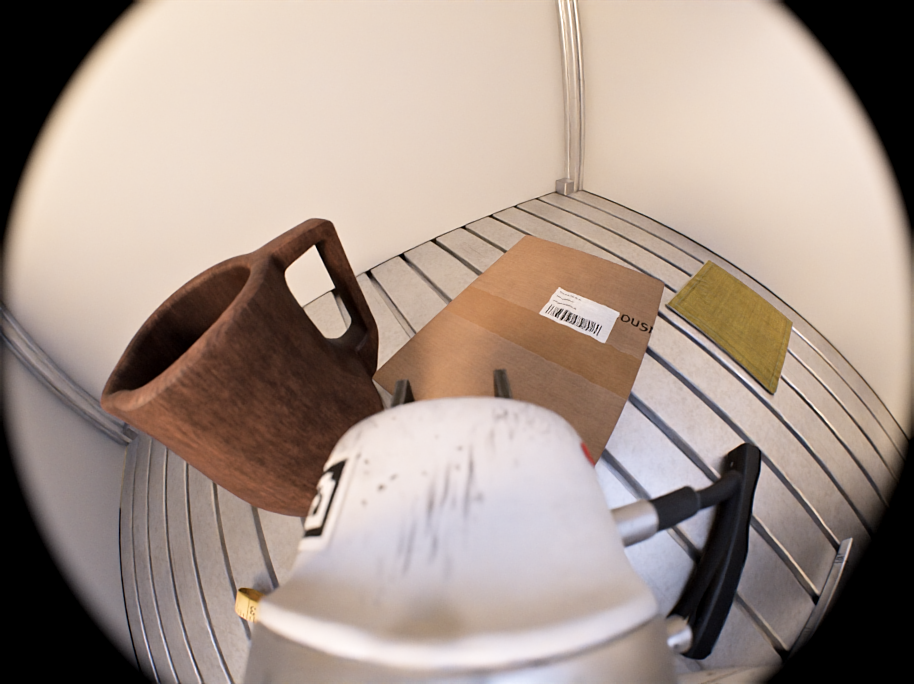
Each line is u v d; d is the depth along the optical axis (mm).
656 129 292
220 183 213
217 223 236
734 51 106
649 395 206
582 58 297
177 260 223
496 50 268
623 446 184
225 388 77
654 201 377
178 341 115
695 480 148
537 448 52
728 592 69
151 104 102
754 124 154
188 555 140
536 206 465
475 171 393
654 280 292
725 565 84
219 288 128
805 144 103
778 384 167
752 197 216
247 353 85
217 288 127
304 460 113
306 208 296
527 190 470
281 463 104
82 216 100
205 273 119
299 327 120
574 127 396
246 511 182
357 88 233
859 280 96
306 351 121
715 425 170
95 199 106
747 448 128
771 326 209
